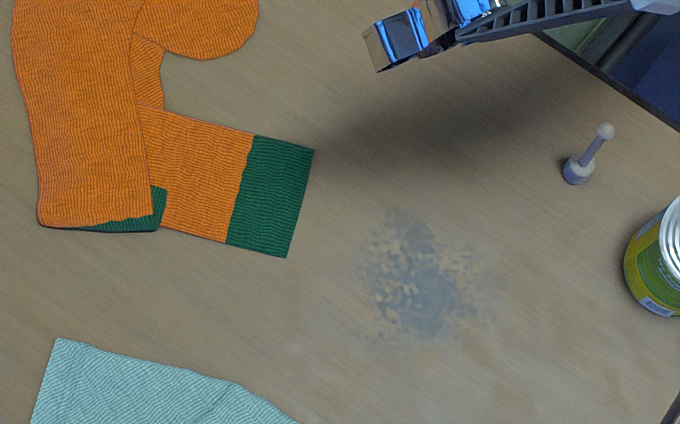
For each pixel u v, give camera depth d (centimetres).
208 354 90.9
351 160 94.5
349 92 95.6
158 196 92.6
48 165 92.9
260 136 94.3
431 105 95.7
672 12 55.5
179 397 89.8
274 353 91.1
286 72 95.7
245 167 93.7
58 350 90.1
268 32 96.4
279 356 91.1
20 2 95.5
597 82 96.7
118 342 90.8
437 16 60.1
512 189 94.5
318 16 96.8
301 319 91.7
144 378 90.0
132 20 94.8
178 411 89.6
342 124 95.0
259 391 90.5
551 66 96.8
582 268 93.4
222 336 91.2
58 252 92.0
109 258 92.1
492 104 95.9
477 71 96.4
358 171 94.3
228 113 94.8
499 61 96.7
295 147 94.2
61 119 93.1
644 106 96.4
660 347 92.4
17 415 89.3
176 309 91.5
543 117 95.8
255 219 92.9
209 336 91.2
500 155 95.0
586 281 93.2
